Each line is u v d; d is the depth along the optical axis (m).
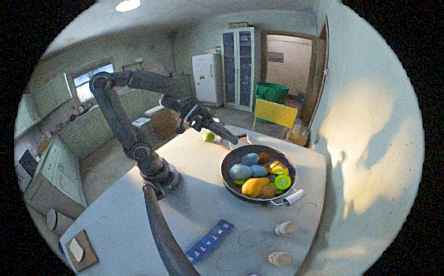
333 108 0.623
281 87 1.998
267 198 0.300
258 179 0.343
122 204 0.349
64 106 1.077
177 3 0.687
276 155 0.469
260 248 0.236
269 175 0.452
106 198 0.357
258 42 1.568
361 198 0.159
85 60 0.978
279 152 0.450
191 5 0.843
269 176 0.448
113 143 1.963
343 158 0.366
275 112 0.939
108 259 0.136
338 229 0.175
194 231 0.296
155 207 0.162
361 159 0.230
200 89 2.642
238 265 0.197
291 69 2.985
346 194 0.244
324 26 0.444
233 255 0.227
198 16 1.395
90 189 1.064
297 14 0.740
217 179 0.458
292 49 2.434
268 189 0.306
